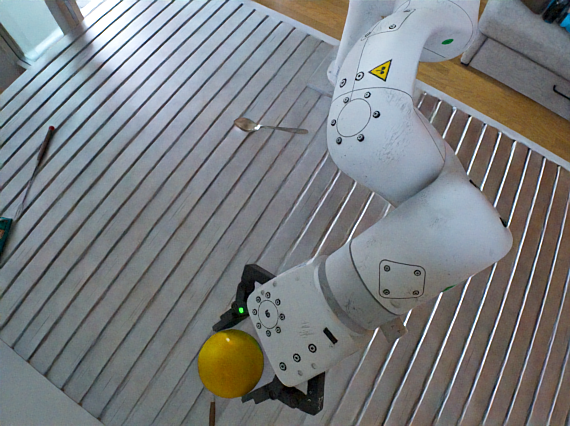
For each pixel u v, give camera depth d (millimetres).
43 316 690
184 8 1058
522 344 731
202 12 1042
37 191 792
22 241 752
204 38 1001
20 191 794
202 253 765
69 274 738
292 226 802
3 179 797
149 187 815
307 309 301
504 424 670
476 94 1912
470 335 734
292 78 973
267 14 1059
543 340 736
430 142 255
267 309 330
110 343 682
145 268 744
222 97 924
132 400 645
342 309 286
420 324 736
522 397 688
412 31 247
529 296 773
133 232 772
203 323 710
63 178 809
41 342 676
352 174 262
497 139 948
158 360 677
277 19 1049
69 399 629
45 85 917
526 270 797
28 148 833
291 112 920
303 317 303
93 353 672
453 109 978
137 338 689
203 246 771
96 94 905
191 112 900
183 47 983
